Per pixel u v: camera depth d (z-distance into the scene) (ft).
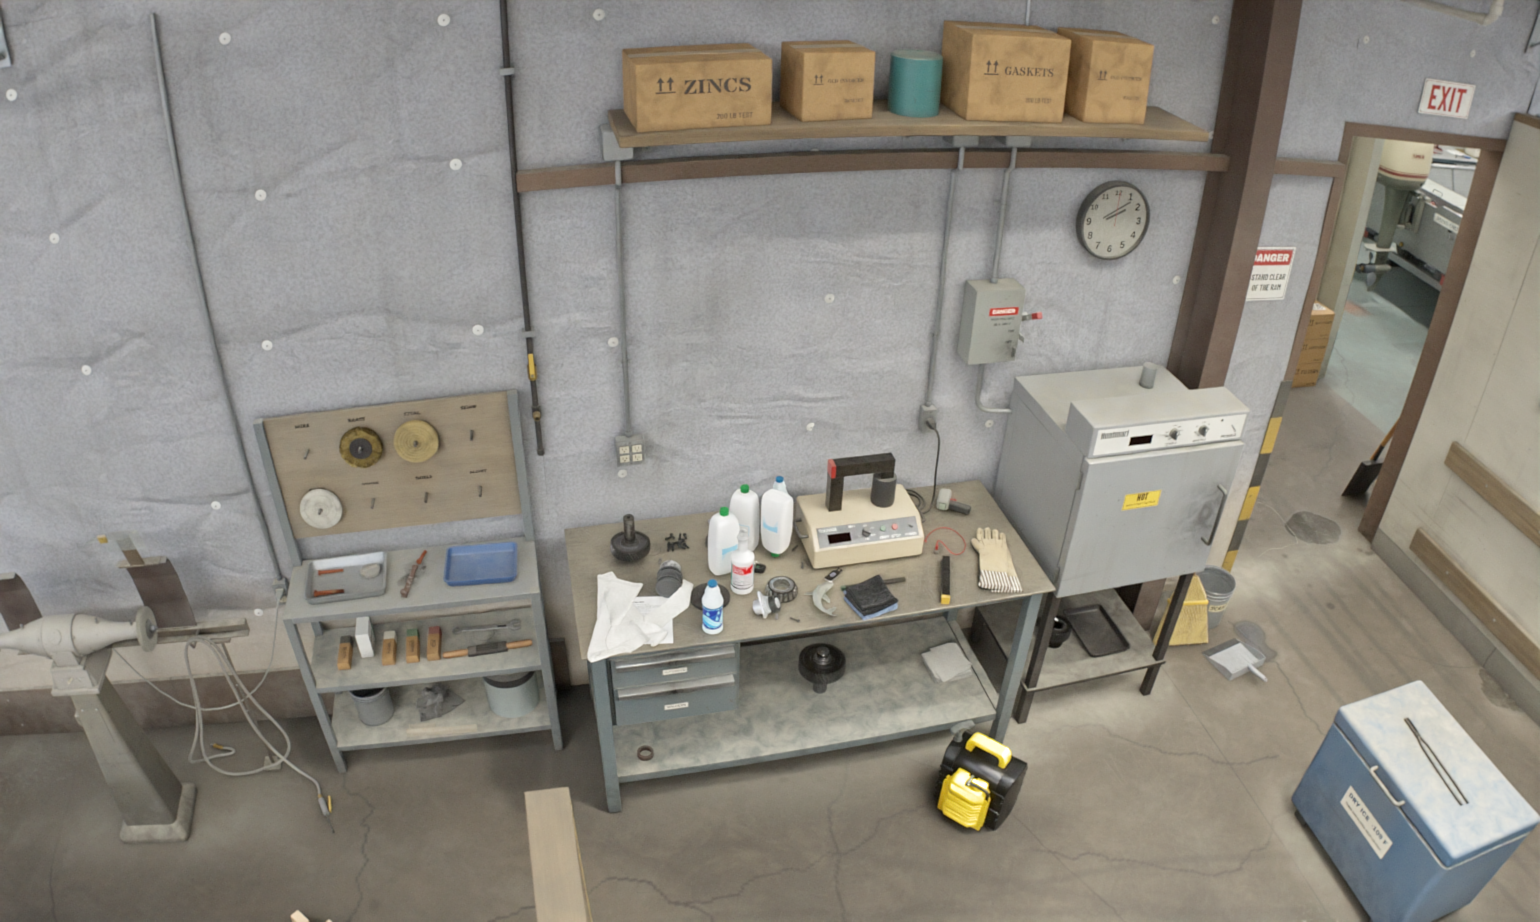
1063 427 11.730
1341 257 20.943
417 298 10.748
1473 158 33.202
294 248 10.116
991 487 13.965
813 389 12.468
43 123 8.623
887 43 10.228
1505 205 12.721
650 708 11.591
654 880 11.630
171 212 9.527
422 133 9.783
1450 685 13.815
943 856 11.897
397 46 9.236
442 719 13.041
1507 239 12.800
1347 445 19.970
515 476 12.079
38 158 8.788
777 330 11.941
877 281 11.843
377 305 10.689
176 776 12.483
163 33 8.507
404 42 9.225
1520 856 10.971
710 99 9.219
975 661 13.990
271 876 11.300
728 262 11.299
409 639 12.553
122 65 8.539
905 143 10.918
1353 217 20.294
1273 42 10.117
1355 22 10.973
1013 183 11.454
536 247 10.748
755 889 11.538
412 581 11.885
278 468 11.318
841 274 11.692
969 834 12.167
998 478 13.587
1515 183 12.452
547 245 10.763
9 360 9.859
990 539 12.386
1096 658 13.773
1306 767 12.716
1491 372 13.530
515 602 13.332
